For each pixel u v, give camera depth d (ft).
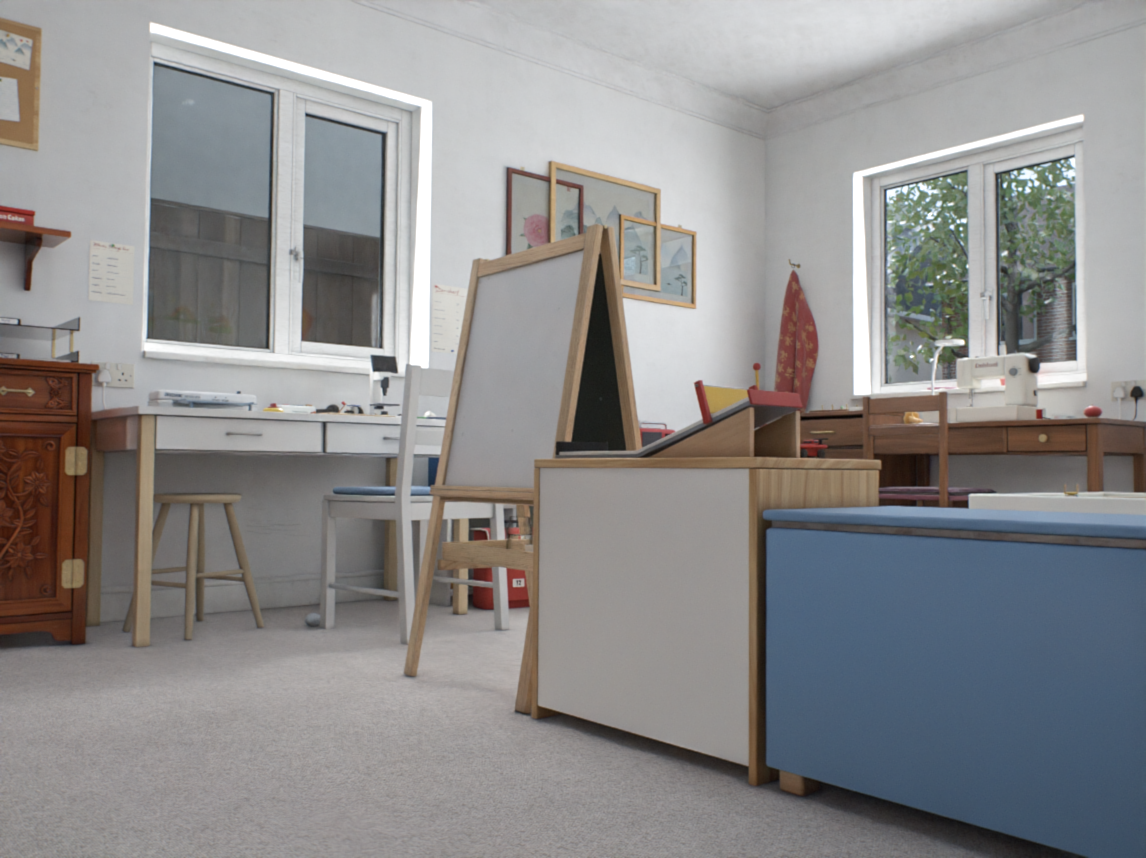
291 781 5.722
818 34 15.784
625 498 6.587
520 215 15.670
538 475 7.268
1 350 11.053
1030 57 15.612
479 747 6.458
